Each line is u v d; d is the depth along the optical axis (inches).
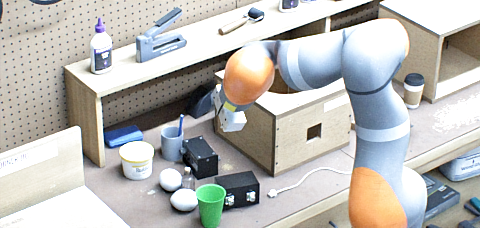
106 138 137.64
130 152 130.90
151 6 136.84
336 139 135.93
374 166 110.18
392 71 106.55
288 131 129.87
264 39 151.26
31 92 131.43
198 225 124.19
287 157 131.78
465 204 167.38
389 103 107.37
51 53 130.75
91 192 128.51
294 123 129.90
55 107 134.56
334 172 132.98
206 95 142.16
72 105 134.10
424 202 114.17
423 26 142.74
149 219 125.05
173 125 141.48
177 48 136.11
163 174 128.59
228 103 119.52
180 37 135.75
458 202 168.85
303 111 129.96
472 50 155.26
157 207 126.94
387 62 105.42
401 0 148.81
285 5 143.99
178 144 133.74
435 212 165.66
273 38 152.24
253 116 131.31
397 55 106.42
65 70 132.53
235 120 121.65
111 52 130.87
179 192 125.33
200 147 132.13
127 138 137.60
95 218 123.34
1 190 122.41
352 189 112.02
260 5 146.43
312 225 130.51
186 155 133.83
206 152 131.24
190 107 143.27
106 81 129.65
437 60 142.77
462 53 156.50
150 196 128.70
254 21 142.59
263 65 115.34
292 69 111.30
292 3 144.14
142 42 131.97
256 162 134.02
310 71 110.29
